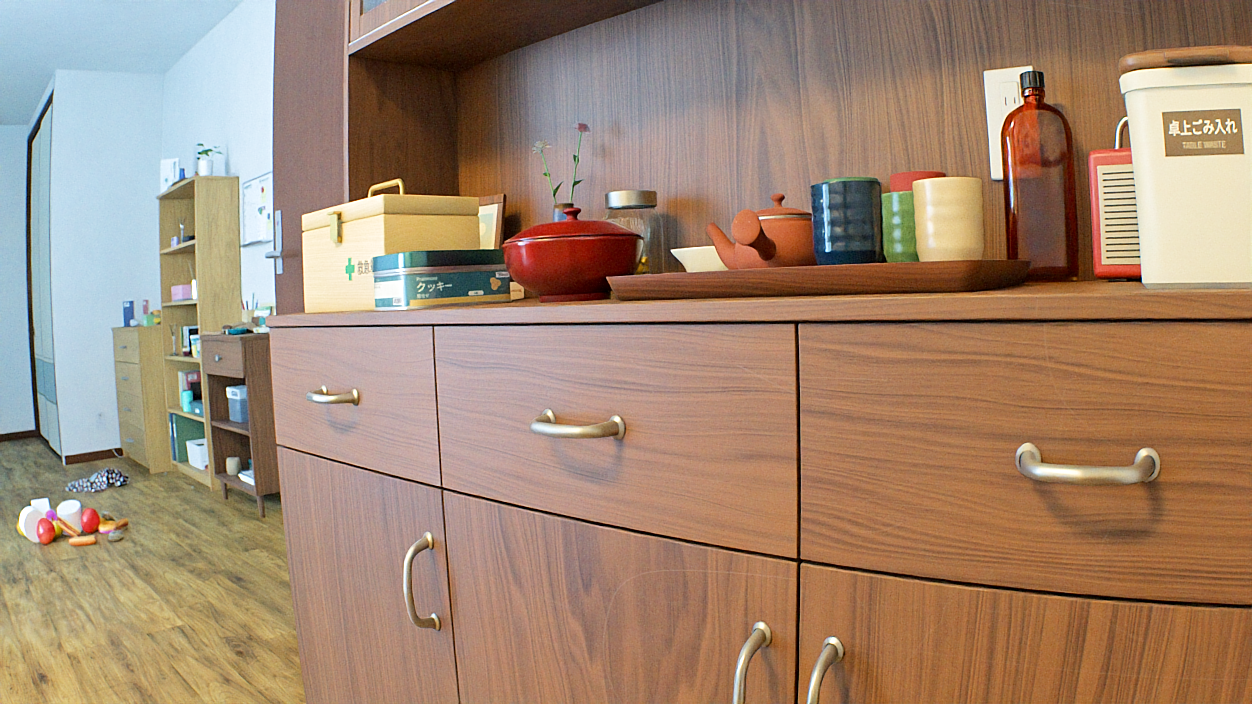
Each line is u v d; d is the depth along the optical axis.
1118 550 0.489
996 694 0.554
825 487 0.652
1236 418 0.427
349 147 1.417
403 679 1.096
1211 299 0.433
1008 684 0.547
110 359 4.999
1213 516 0.439
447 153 1.597
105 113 4.908
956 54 0.958
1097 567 0.500
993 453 0.555
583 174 1.396
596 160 1.375
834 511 0.647
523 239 0.941
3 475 4.276
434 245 1.218
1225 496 0.433
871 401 0.621
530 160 1.481
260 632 2.289
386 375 1.063
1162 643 0.463
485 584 0.950
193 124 4.795
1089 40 0.836
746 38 1.167
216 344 3.737
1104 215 0.764
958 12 0.950
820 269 0.685
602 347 0.805
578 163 1.403
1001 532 0.552
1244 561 0.421
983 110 0.941
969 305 0.558
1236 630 0.423
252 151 4.118
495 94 1.536
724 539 0.721
